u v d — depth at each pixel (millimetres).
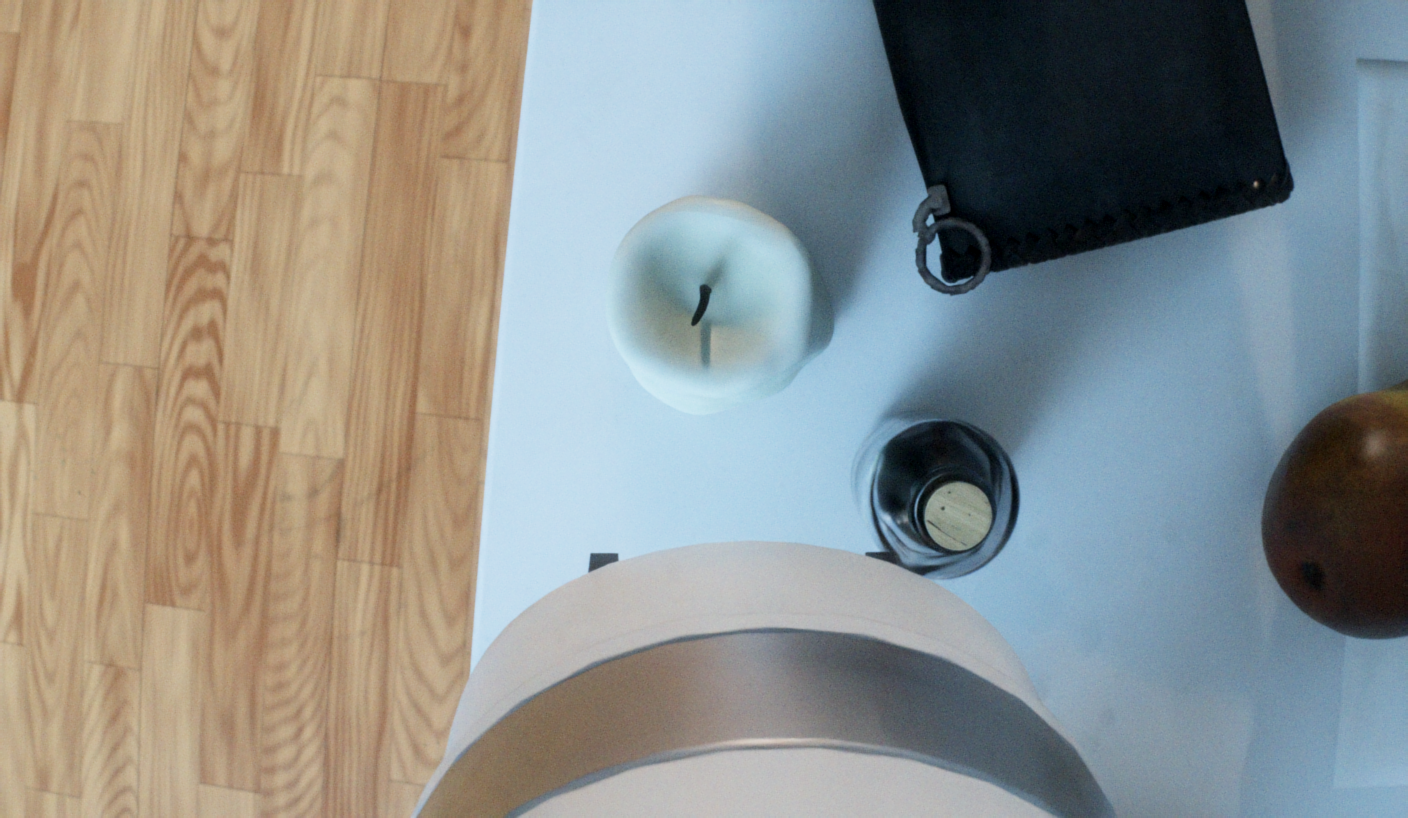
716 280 347
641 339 340
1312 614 408
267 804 1227
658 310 344
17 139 1219
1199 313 447
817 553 192
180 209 1214
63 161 1217
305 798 1226
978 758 128
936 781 121
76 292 1220
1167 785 452
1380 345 444
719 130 451
